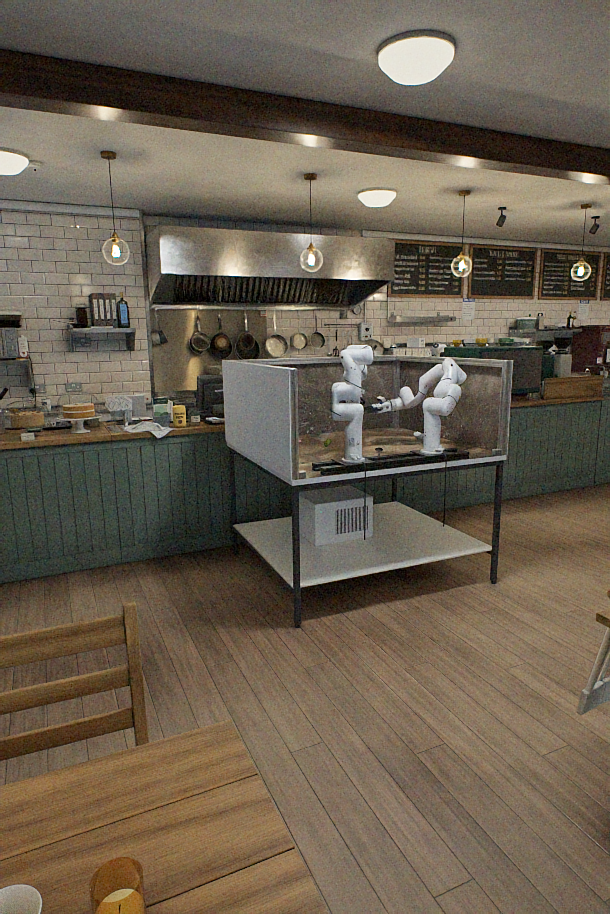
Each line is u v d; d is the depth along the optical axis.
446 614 3.248
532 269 7.971
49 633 1.375
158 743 1.161
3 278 5.198
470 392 3.707
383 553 3.553
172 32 2.329
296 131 3.012
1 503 3.658
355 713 2.411
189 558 4.123
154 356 6.109
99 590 3.622
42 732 1.384
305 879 0.866
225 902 0.833
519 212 5.941
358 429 3.071
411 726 2.327
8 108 3.072
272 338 6.594
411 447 3.724
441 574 3.787
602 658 1.809
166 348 6.145
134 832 0.953
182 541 4.197
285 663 2.786
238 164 4.136
